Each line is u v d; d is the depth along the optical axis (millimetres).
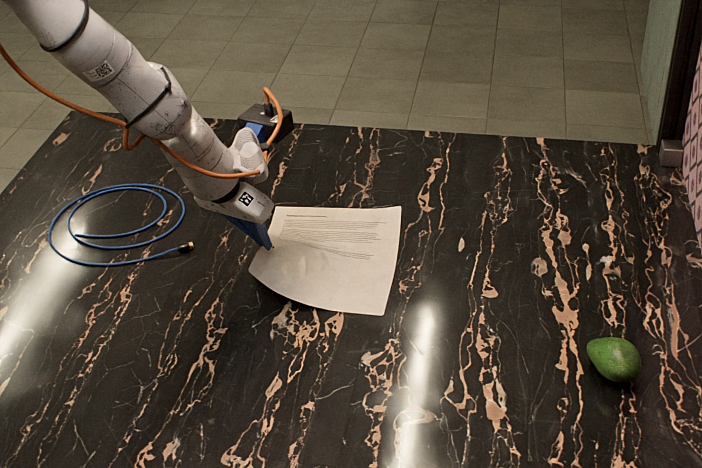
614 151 1797
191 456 1199
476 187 1702
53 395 1292
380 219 1623
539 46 4262
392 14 4600
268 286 1426
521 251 1542
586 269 1499
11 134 3696
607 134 3593
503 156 1789
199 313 1430
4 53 1037
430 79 4007
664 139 1758
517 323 1396
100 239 1595
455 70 4074
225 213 1365
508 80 3986
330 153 1812
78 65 1062
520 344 1358
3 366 1342
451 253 1541
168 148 1206
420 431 1226
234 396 1285
